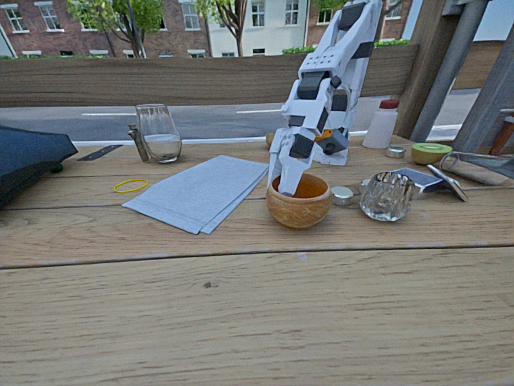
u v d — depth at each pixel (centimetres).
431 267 20.3
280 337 15.3
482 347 14.6
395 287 18.5
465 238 23.5
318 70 26.3
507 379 13.0
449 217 26.8
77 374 14.1
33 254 23.9
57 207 32.9
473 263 20.6
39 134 40.1
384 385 13.0
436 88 54.6
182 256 23.0
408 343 14.9
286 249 22.9
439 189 33.1
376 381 13.2
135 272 20.9
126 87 59.7
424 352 14.4
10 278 21.2
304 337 15.2
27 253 24.1
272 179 26.6
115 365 14.4
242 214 28.8
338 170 40.9
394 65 58.5
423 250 22.2
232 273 20.2
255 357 14.3
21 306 18.5
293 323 16.1
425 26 54.7
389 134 49.2
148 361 14.5
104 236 26.0
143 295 18.7
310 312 16.7
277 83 59.7
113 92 60.4
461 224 25.6
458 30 48.7
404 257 21.4
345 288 18.5
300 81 27.7
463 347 14.6
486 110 56.6
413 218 26.8
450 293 18.0
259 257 21.8
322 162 44.2
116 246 24.3
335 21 29.8
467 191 32.1
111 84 59.3
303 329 15.7
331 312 16.7
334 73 25.6
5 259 23.5
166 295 18.6
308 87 26.3
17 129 36.6
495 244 23.0
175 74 58.1
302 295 18.0
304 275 19.7
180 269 20.9
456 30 49.2
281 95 61.4
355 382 13.1
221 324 16.2
